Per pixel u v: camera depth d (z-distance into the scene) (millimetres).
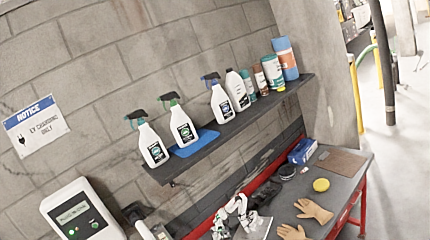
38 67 735
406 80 3613
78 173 855
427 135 2145
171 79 1087
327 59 1510
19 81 693
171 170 866
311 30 1374
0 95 648
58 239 791
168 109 1088
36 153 747
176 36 1084
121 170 968
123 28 930
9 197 671
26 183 720
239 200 1042
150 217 1058
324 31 1479
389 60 2341
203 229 1232
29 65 712
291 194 1283
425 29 6299
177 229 1151
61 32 775
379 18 2180
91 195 803
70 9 784
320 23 1444
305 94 1615
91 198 801
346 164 1301
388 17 11600
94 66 873
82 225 774
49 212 697
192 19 1127
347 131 1789
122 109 959
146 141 902
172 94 968
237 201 1042
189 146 1012
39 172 755
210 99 1224
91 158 887
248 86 1241
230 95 1173
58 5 751
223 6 1233
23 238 694
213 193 1276
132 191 1001
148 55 1010
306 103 1647
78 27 815
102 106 906
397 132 2501
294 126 1679
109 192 937
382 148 2394
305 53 1445
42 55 740
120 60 937
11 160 683
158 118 1061
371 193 1907
